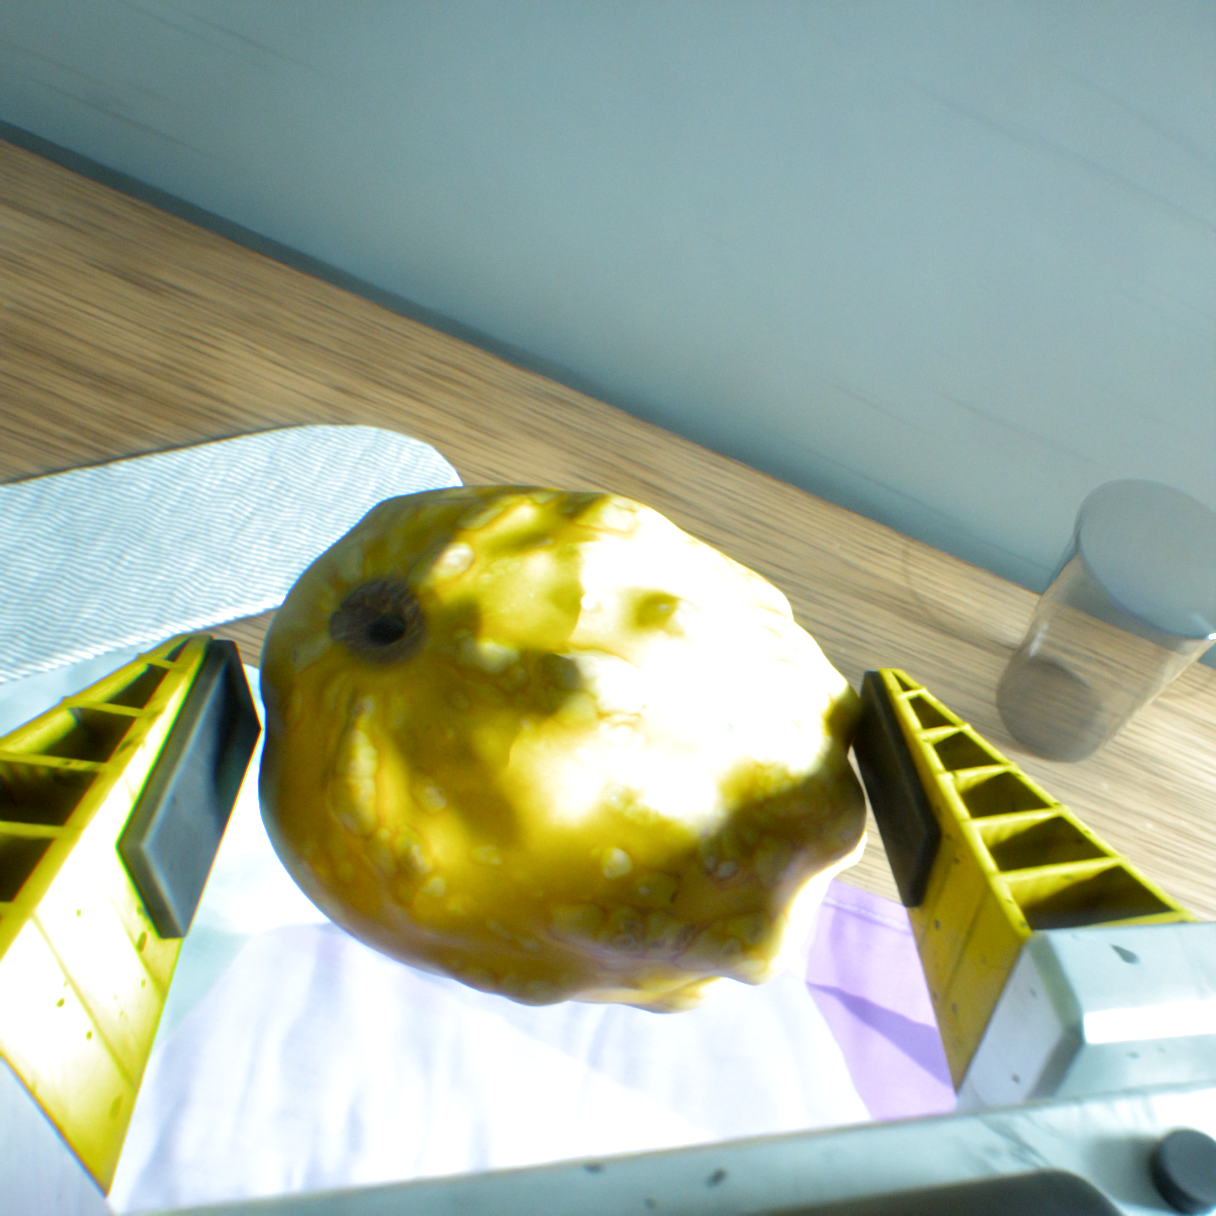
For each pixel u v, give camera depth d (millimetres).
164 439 324
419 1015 270
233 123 350
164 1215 50
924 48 279
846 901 326
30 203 349
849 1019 308
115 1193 232
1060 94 280
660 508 377
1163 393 350
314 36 317
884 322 353
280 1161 245
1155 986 80
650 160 325
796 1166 60
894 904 332
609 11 290
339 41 317
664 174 327
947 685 383
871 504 427
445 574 95
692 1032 291
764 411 399
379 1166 251
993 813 115
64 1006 70
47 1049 68
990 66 279
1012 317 340
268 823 99
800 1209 52
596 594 98
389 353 370
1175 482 380
